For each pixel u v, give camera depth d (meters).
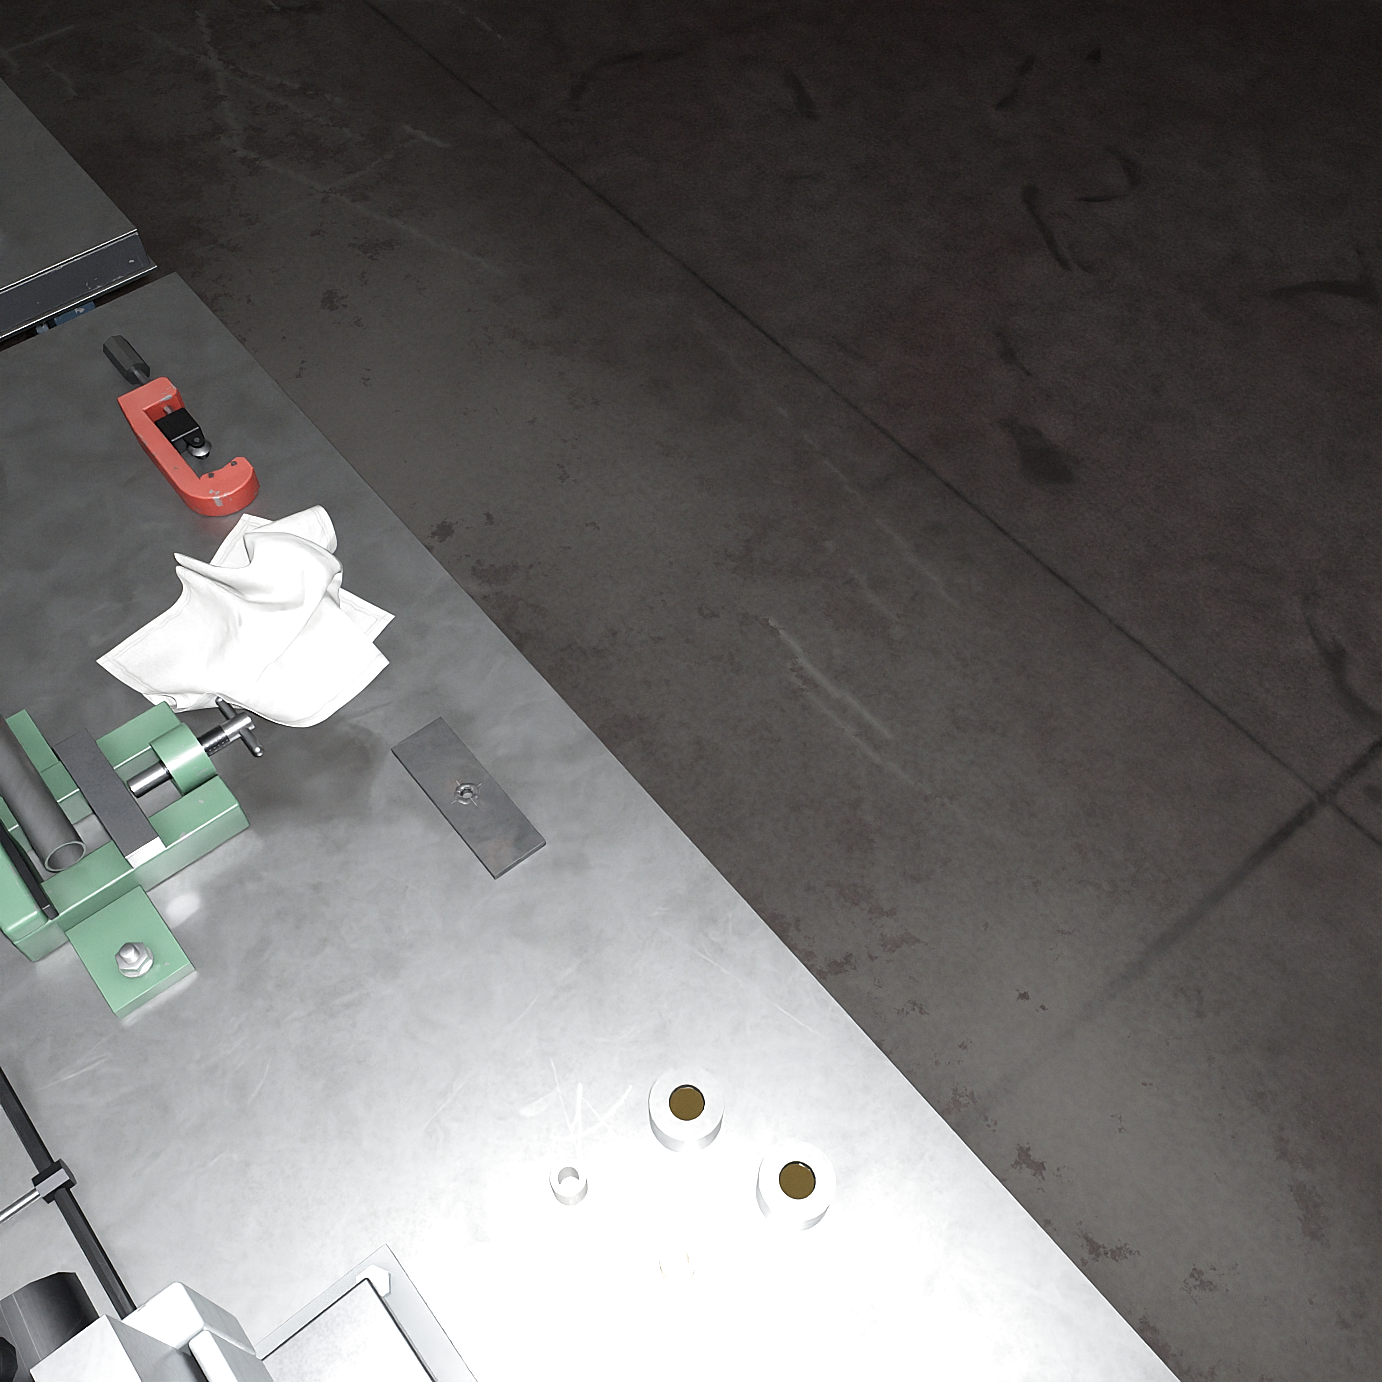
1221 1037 1.702
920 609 2.058
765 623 2.040
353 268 2.457
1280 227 2.557
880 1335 0.727
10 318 1.185
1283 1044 1.699
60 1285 0.511
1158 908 1.797
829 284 2.452
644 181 2.604
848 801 1.877
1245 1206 1.592
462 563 2.094
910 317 2.408
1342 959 1.761
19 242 1.194
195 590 0.967
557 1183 0.744
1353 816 1.876
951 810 1.872
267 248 2.483
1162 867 1.829
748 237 2.519
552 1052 0.808
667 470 2.204
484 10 2.909
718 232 2.526
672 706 1.958
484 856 0.870
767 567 2.098
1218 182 2.628
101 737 0.886
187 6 2.901
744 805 1.871
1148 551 2.126
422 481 2.183
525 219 2.538
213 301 2.405
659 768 1.901
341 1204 0.759
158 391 1.068
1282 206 2.591
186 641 0.962
